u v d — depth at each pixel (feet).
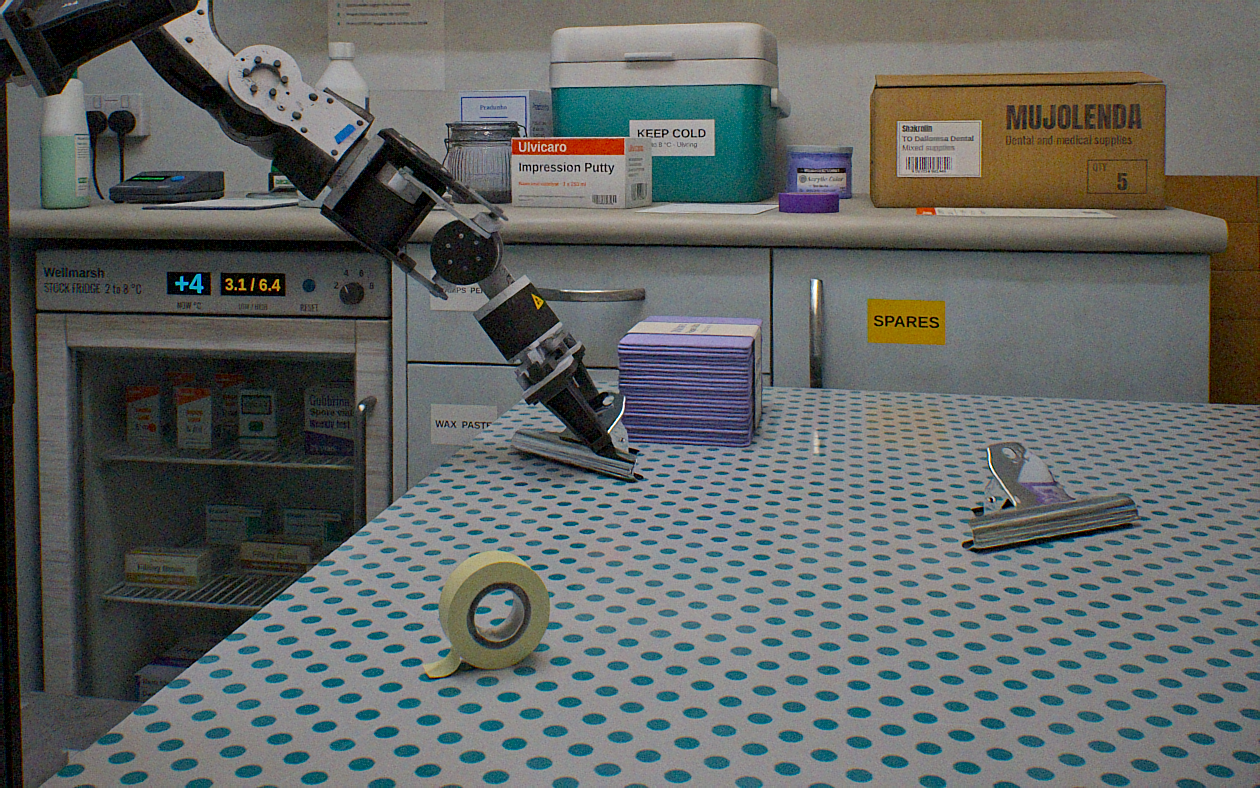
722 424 3.669
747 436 3.664
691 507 3.076
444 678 2.125
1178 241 4.492
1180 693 2.051
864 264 4.780
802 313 4.834
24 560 5.701
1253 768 1.803
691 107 5.737
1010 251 4.687
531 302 3.466
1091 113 5.096
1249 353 6.087
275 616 2.406
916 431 3.860
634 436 3.719
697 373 3.679
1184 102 6.301
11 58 1.984
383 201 3.426
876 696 2.050
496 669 2.159
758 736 1.916
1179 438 3.771
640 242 4.917
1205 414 4.090
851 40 6.620
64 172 5.540
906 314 4.753
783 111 6.207
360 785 1.778
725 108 5.698
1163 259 4.565
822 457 3.549
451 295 5.122
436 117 7.105
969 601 2.464
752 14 6.721
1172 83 6.310
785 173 6.713
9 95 7.652
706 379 3.667
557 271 5.028
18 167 7.656
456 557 2.727
